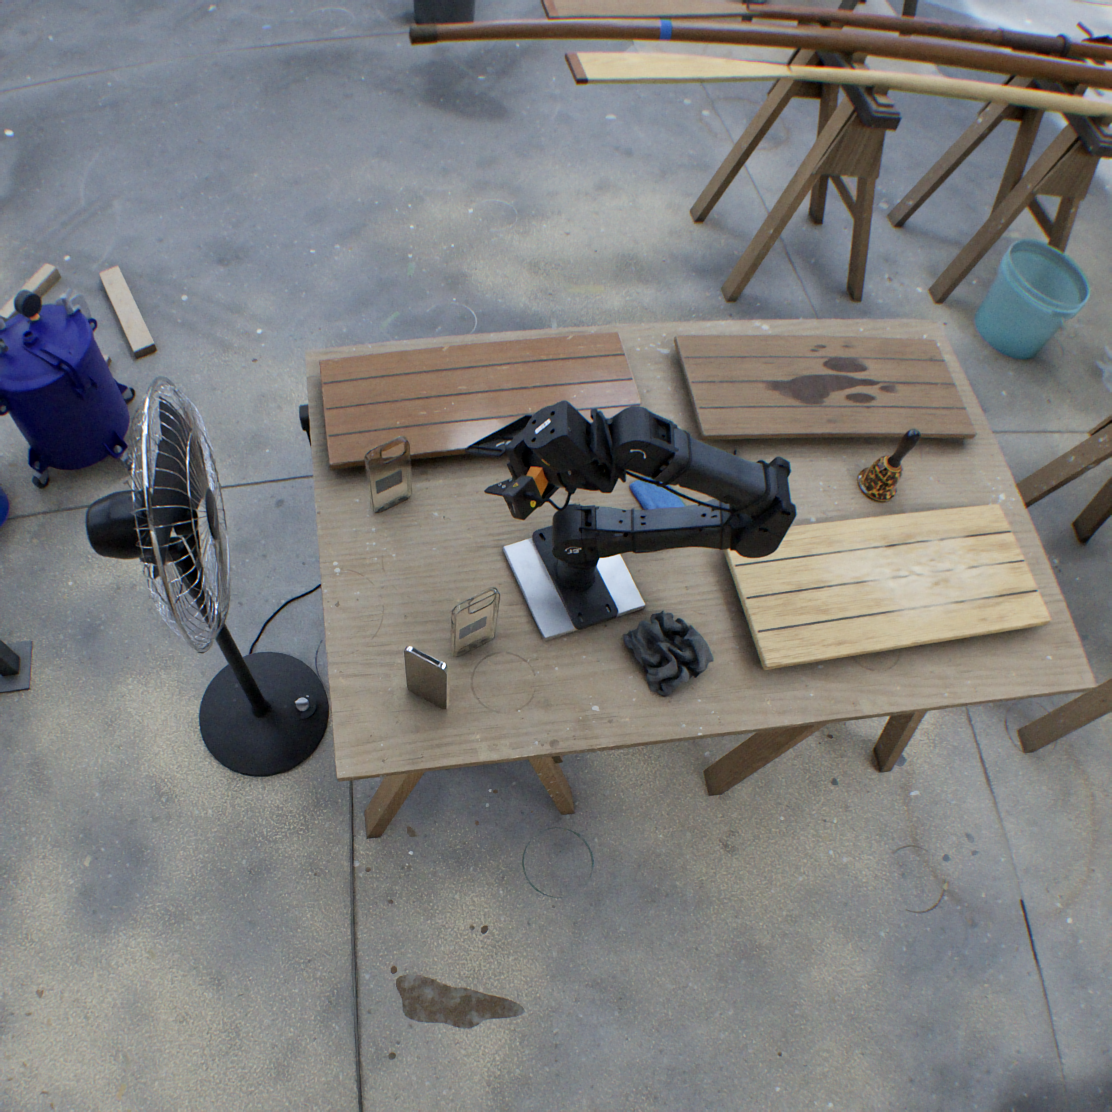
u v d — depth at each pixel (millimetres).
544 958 1857
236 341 2442
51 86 2962
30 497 2259
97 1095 1751
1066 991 1816
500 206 2650
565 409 980
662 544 1171
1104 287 2629
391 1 3139
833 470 1409
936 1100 1743
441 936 1873
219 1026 1805
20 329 1959
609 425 1023
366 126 2807
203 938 1868
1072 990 1817
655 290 2522
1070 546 2231
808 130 2856
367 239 2592
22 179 2745
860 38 1840
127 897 1896
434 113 2835
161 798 1974
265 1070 1775
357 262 2554
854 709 1260
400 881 1913
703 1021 1810
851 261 2435
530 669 1279
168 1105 1748
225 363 2413
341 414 1392
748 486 1036
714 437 1391
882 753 1943
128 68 2985
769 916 1886
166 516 1127
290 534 2212
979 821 1958
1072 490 2299
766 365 1439
